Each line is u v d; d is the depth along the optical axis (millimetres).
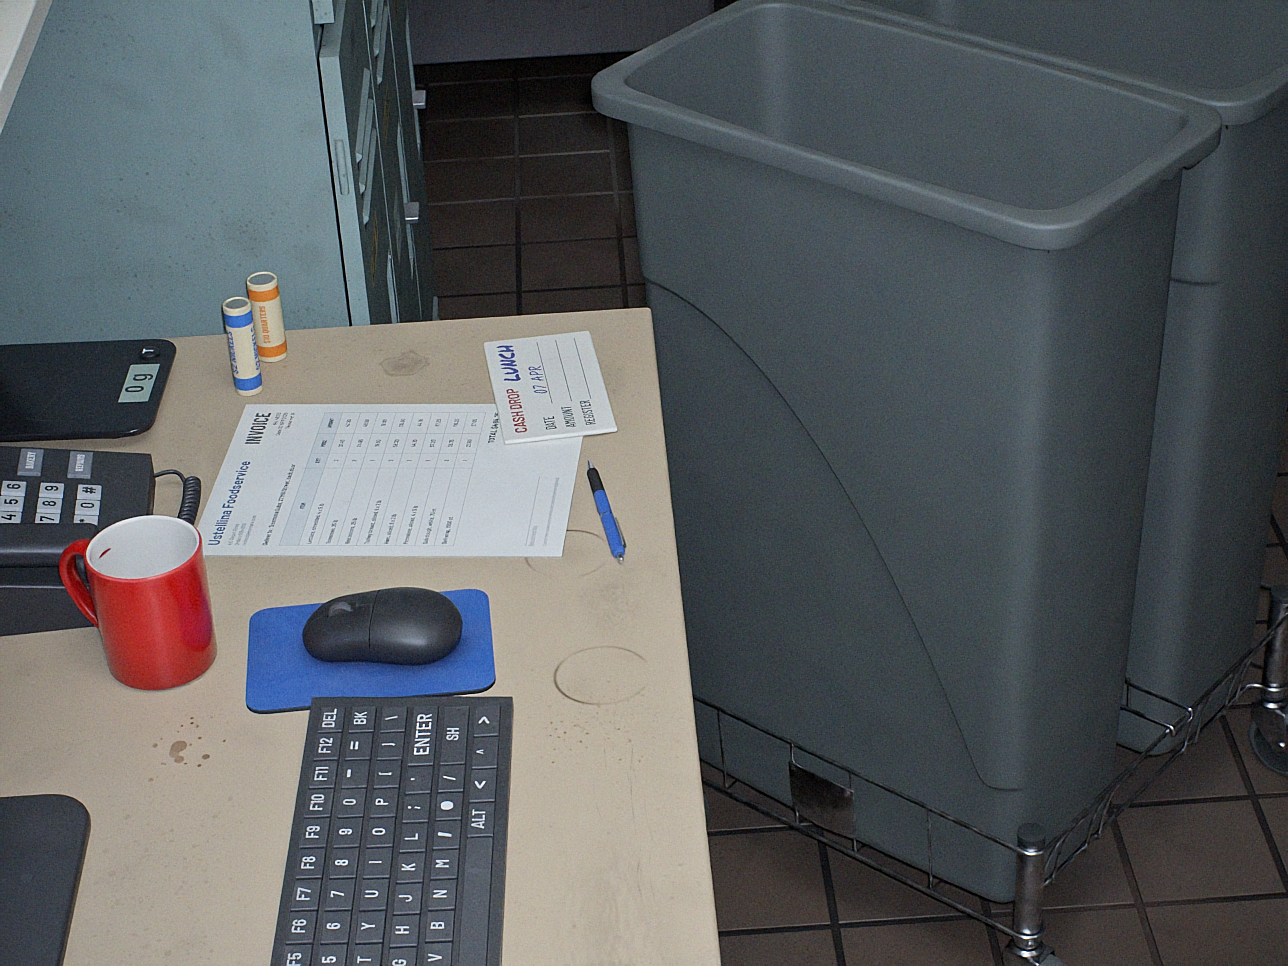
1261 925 2576
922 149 2376
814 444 2304
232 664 1763
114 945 1528
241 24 2082
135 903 1559
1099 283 2099
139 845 1605
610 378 2071
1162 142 2189
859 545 2328
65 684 1752
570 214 3996
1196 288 2311
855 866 2678
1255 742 2770
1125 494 2291
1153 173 2065
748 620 2485
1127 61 2526
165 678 1732
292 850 1568
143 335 2232
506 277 3827
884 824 2491
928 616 2304
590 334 2134
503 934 1521
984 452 2168
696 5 4052
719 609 2510
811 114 2440
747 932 2606
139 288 2207
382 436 2007
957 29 2327
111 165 2144
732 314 2289
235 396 2073
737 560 2455
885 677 2389
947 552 2251
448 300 3774
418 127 3107
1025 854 2358
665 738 1672
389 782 1620
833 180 2114
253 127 2132
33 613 1795
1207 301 2317
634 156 2290
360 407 2047
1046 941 2570
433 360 2109
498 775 1631
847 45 2377
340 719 1673
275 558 1871
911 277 2125
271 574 1854
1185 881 2636
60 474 1913
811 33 2396
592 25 4061
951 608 2282
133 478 1922
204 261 2197
